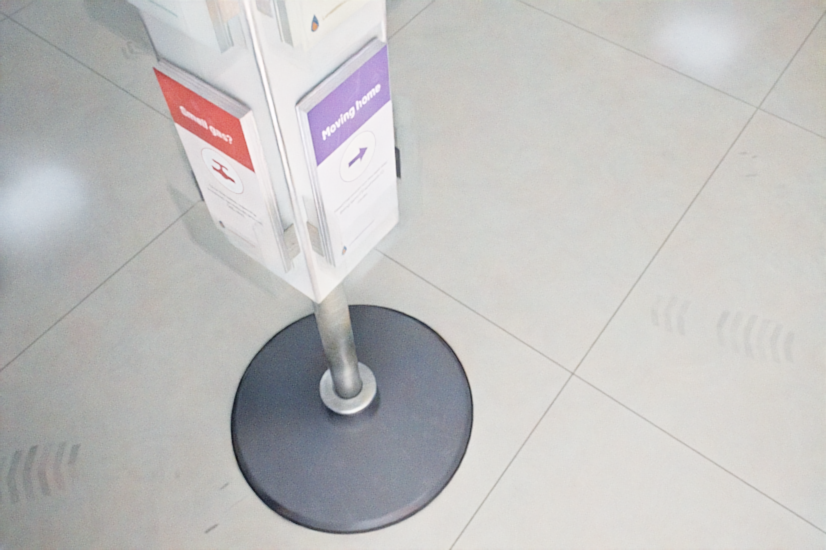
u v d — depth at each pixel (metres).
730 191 1.515
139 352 1.312
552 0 1.859
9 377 1.285
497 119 1.629
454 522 1.148
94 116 1.635
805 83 1.692
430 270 1.408
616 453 1.209
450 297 1.375
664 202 1.499
